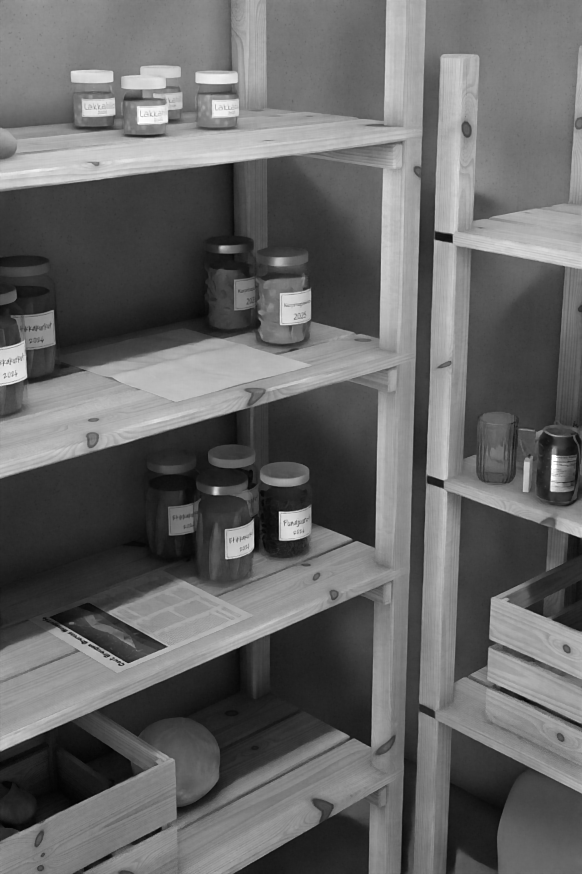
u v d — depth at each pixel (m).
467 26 2.458
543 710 2.301
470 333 2.609
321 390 2.617
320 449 2.653
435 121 2.560
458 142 2.023
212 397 1.914
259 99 2.278
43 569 2.247
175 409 1.862
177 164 1.746
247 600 2.140
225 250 2.212
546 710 2.304
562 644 2.129
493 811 2.820
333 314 2.592
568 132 2.350
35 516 2.211
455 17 2.474
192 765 2.219
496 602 2.212
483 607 2.739
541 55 2.356
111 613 2.095
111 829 1.982
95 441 1.755
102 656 1.964
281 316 2.144
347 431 2.697
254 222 2.332
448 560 2.242
